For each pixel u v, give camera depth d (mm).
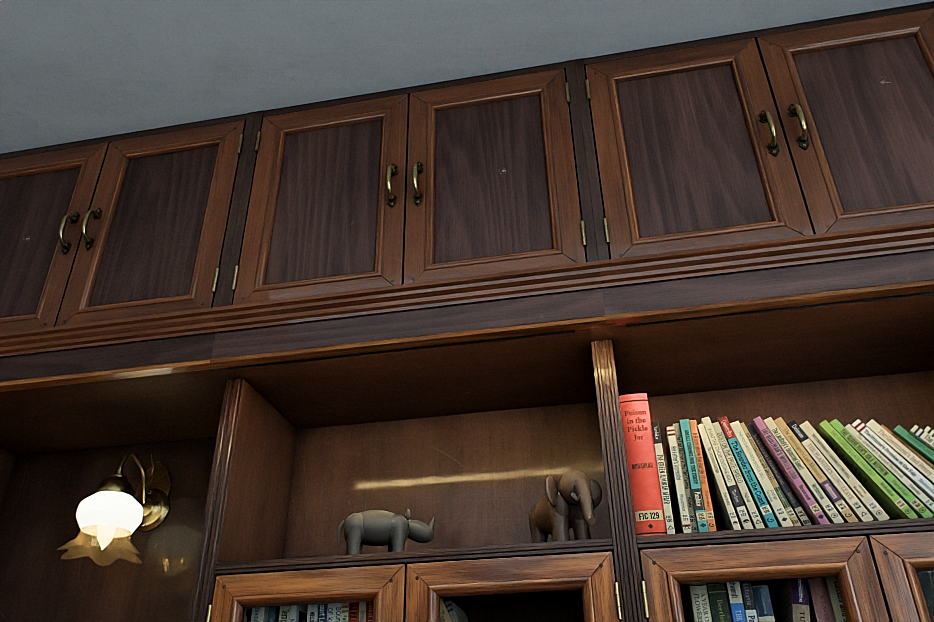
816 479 1156
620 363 1394
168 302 1394
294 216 1450
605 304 1213
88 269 1472
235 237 1443
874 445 1164
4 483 1704
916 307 1238
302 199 1468
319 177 1488
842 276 1158
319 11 1403
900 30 1376
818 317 1261
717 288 1189
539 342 1321
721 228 1246
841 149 1286
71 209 1565
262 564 1236
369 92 1572
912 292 1141
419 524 1312
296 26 1431
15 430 1622
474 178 1410
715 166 1318
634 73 1451
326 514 1531
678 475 1201
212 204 1496
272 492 1488
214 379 1426
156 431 1638
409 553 1201
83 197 1579
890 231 1157
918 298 1214
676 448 1223
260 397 1483
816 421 1434
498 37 1459
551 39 1465
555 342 1322
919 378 1436
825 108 1334
